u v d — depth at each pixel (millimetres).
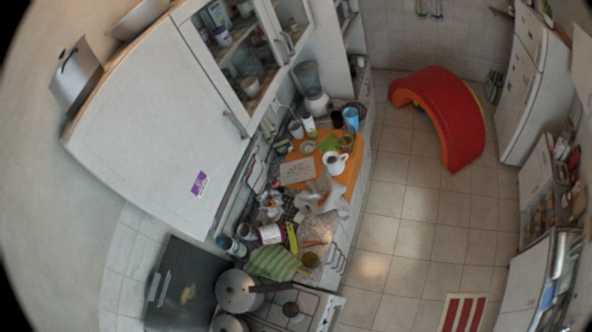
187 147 603
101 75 374
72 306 290
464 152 1891
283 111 1642
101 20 399
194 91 591
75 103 316
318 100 1542
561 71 696
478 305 1356
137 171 460
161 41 447
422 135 2371
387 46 2704
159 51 451
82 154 311
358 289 1783
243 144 837
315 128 1500
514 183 1778
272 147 1551
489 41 1944
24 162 171
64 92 271
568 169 885
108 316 491
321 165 1446
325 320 1083
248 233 1322
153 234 795
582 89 386
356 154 1427
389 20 2367
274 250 1238
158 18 471
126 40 460
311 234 1242
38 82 186
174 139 557
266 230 1172
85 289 420
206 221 704
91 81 340
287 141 1491
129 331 575
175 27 473
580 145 705
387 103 2711
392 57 2821
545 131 1143
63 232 380
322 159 1345
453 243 1741
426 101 1929
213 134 691
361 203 2032
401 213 2026
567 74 640
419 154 2270
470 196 1896
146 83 443
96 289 479
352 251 1971
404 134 2435
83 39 275
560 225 772
